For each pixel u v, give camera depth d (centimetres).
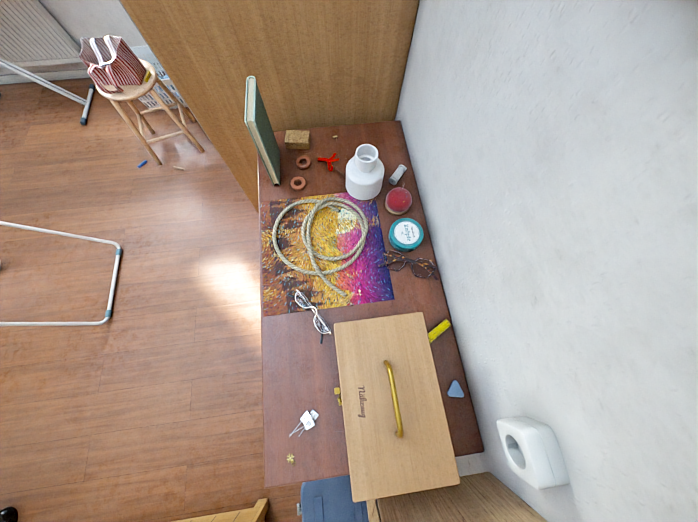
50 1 159.2
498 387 44.4
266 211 68.1
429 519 39.8
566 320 29.2
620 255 22.9
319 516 70.6
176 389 130.7
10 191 166.7
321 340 57.5
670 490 21.3
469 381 55.0
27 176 170.5
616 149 22.2
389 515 42.0
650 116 19.7
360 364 44.2
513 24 31.6
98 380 131.5
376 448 40.3
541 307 32.7
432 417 41.8
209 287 148.0
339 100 75.9
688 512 20.3
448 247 57.2
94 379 131.7
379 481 38.9
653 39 18.9
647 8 19.1
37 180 169.6
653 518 22.8
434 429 41.2
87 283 147.8
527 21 29.6
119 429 124.7
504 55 33.7
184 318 142.1
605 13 21.8
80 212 162.4
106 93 134.9
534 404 36.1
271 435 51.7
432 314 60.0
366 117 82.8
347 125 78.1
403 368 44.1
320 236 65.9
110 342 137.6
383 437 40.8
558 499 33.8
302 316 59.4
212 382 131.9
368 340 45.5
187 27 55.2
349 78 70.2
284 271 62.8
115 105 138.3
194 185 170.0
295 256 64.1
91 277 148.9
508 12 32.2
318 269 61.0
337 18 57.2
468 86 42.4
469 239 48.0
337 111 79.3
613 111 22.1
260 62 63.5
